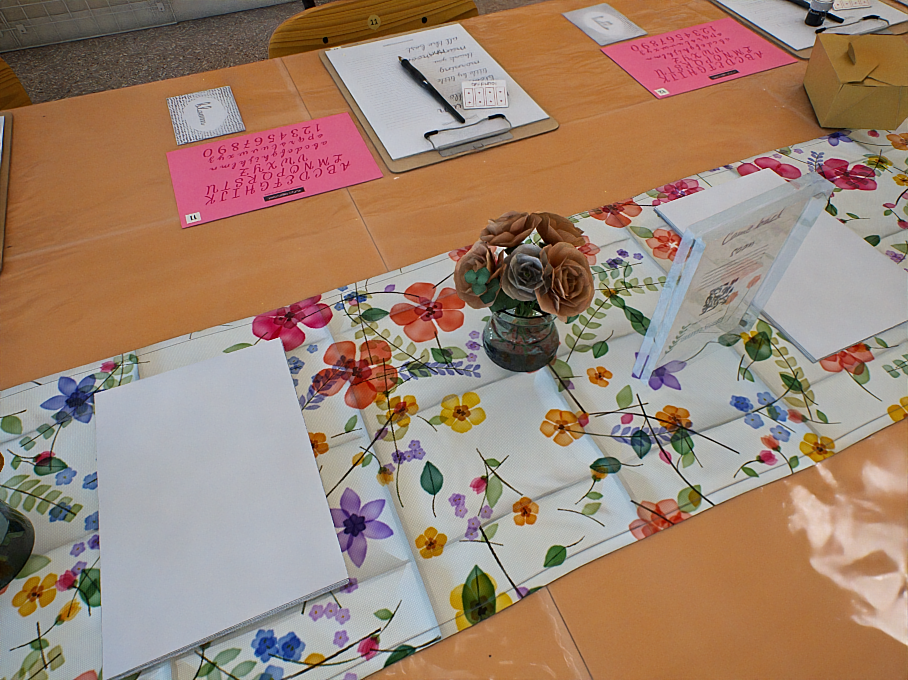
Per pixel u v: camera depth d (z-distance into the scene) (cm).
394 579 45.1
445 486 49.7
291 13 273.9
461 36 97.4
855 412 53.6
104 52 252.3
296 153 78.9
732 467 50.4
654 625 43.1
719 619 43.3
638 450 51.5
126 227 70.3
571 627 43.1
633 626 43.1
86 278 65.2
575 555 46.0
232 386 55.4
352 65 92.0
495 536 47.0
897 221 69.1
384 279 64.4
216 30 264.1
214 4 269.9
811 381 55.7
